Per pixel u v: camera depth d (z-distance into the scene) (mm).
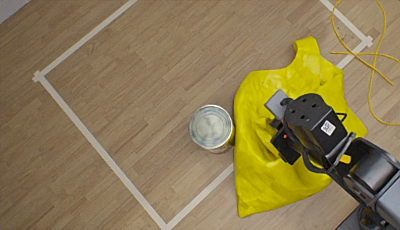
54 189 717
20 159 732
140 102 752
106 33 789
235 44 776
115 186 715
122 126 742
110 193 712
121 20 795
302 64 711
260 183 643
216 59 769
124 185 715
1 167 729
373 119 732
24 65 777
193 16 793
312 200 700
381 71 754
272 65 763
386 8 785
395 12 783
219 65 766
